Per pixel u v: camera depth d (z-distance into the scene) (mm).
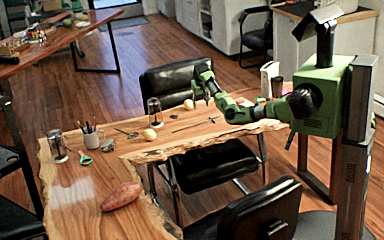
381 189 3079
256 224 1661
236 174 2708
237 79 5134
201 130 2461
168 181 2726
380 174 3235
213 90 2087
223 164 2661
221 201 3127
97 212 1888
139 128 2553
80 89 5315
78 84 5472
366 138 1925
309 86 1810
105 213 1877
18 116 4773
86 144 2367
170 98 2888
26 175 2593
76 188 2065
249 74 5238
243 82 5036
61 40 4457
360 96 1812
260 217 1647
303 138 3156
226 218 1638
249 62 5604
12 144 4203
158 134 2466
